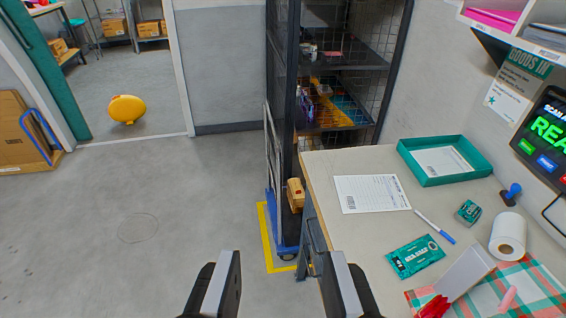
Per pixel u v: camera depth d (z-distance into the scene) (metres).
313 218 0.877
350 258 0.658
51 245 1.565
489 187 0.852
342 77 2.293
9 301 1.305
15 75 1.743
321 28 1.953
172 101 2.929
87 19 4.001
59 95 2.040
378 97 1.745
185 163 2.204
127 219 1.768
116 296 1.374
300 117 1.762
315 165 0.898
